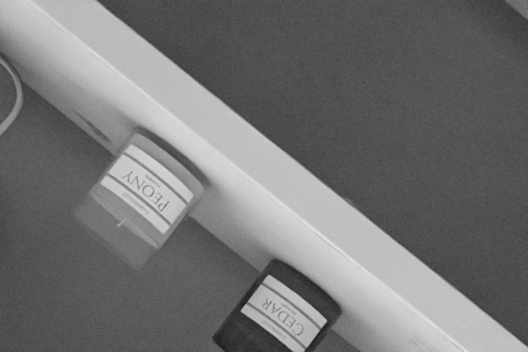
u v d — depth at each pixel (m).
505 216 1.579
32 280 1.511
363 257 1.098
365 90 1.577
